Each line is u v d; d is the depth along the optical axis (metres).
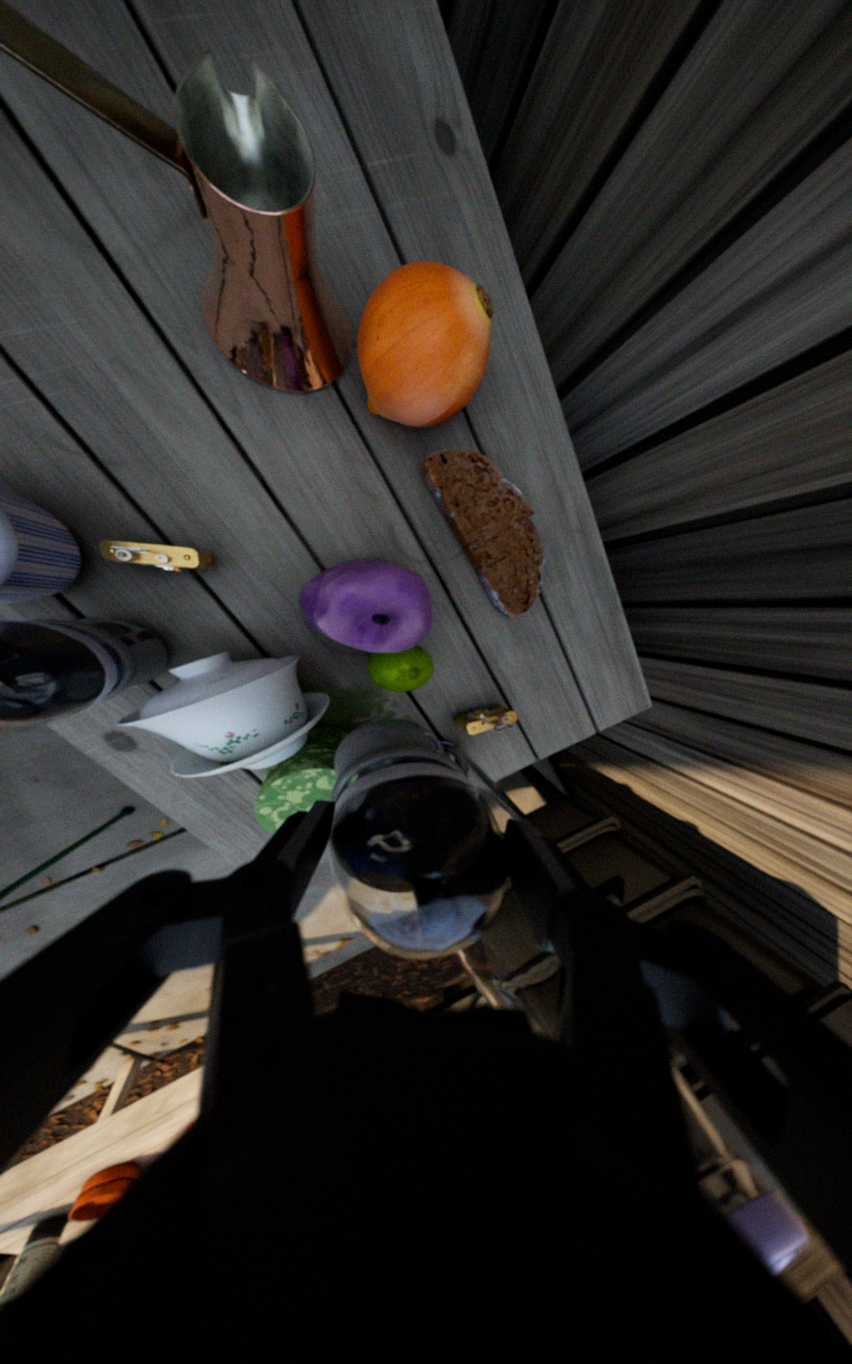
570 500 0.284
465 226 0.211
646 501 0.340
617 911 0.072
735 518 0.296
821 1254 0.693
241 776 0.283
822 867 0.436
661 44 0.181
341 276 0.203
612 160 0.227
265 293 0.161
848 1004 0.334
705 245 0.210
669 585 0.374
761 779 0.431
